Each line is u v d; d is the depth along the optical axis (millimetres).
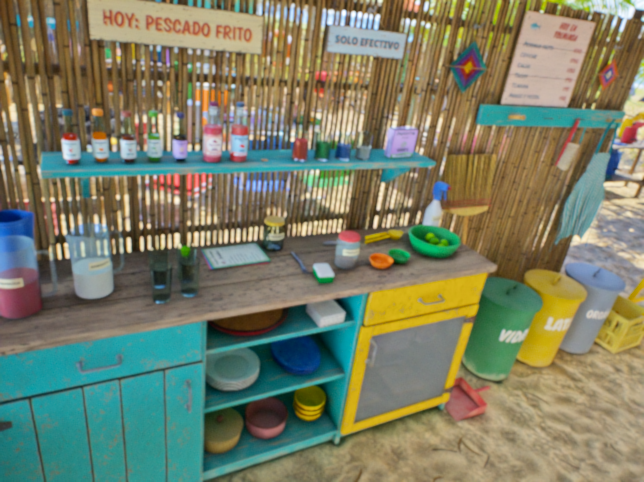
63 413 1477
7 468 1474
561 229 2937
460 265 2092
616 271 4434
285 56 1785
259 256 1913
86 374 1453
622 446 2470
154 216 1824
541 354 2924
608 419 2637
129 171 1510
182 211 1875
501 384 2784
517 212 2819
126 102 1617
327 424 2220
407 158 2061
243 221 2014
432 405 2428
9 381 1352
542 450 2377
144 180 1758
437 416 2496
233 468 2031
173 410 1671
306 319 1923
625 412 2707
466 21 2072
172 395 1639
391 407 2286
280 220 1958
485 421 2508
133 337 1469
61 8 1420
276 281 1776
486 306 2657
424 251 2112
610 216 5889
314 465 2129
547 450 2380
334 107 1977
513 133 2507
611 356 3186
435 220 2346
